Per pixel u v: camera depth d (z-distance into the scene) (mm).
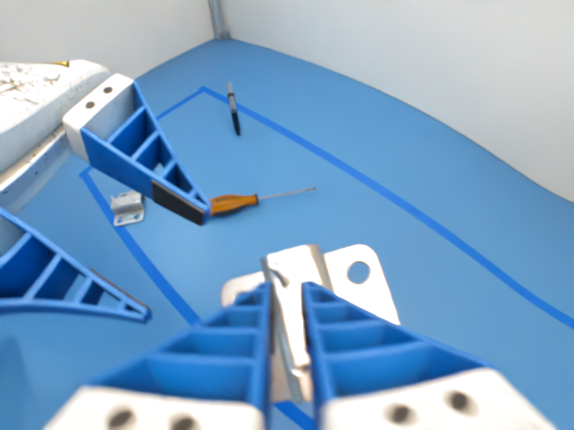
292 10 681
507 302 368
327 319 86
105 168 112
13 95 85
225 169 546
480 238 439
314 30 689
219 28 893
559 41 359
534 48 378
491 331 345
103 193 528
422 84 589
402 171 530
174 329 377
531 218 455
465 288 391
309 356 77
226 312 84
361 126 606
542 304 359
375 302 126
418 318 373
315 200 497
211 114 649
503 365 315
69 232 476
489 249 425
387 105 653
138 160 105
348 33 629
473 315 364
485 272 402
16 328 367
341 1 571
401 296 394
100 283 80
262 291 98
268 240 457
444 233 449
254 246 451
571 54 360
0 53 515
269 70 759
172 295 407
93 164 114
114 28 648
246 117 635
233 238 461
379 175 525
